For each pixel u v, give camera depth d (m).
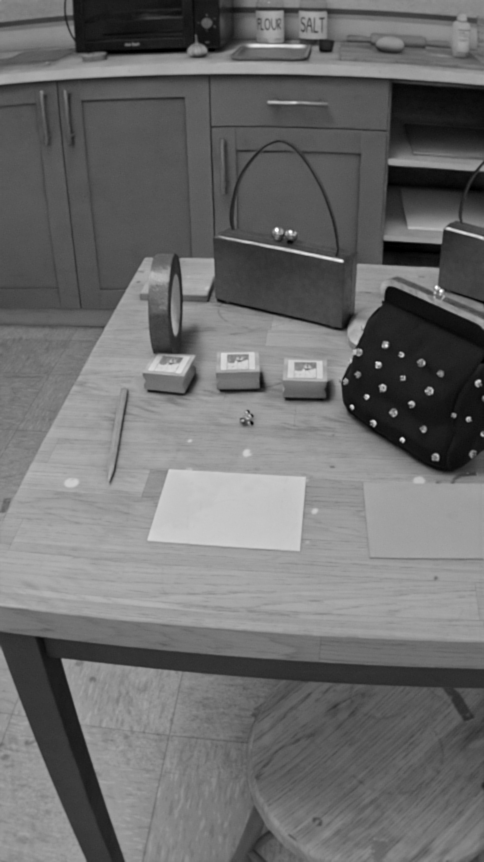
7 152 2.283
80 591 0.672
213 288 1.172
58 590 0.673
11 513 0.757
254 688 1.459
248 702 1.432
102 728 1.382
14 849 1.166
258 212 2.324
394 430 0.817
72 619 0.655
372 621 0.640
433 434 0.787
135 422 0.884
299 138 2.171
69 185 2.323
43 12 2.529
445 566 0.690
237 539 0.724
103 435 0.864
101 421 0.887
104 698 1.439
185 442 0.852
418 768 0.817
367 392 0.843
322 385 0.900
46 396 2.318
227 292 1.113
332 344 1.025
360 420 0.874
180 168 2.268
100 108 2.181
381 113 2.100
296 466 0.814
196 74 2.091
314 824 0.765
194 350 1.017
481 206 2.551
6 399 2.309
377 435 0.857
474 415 0.779
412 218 2.434
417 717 0.874
